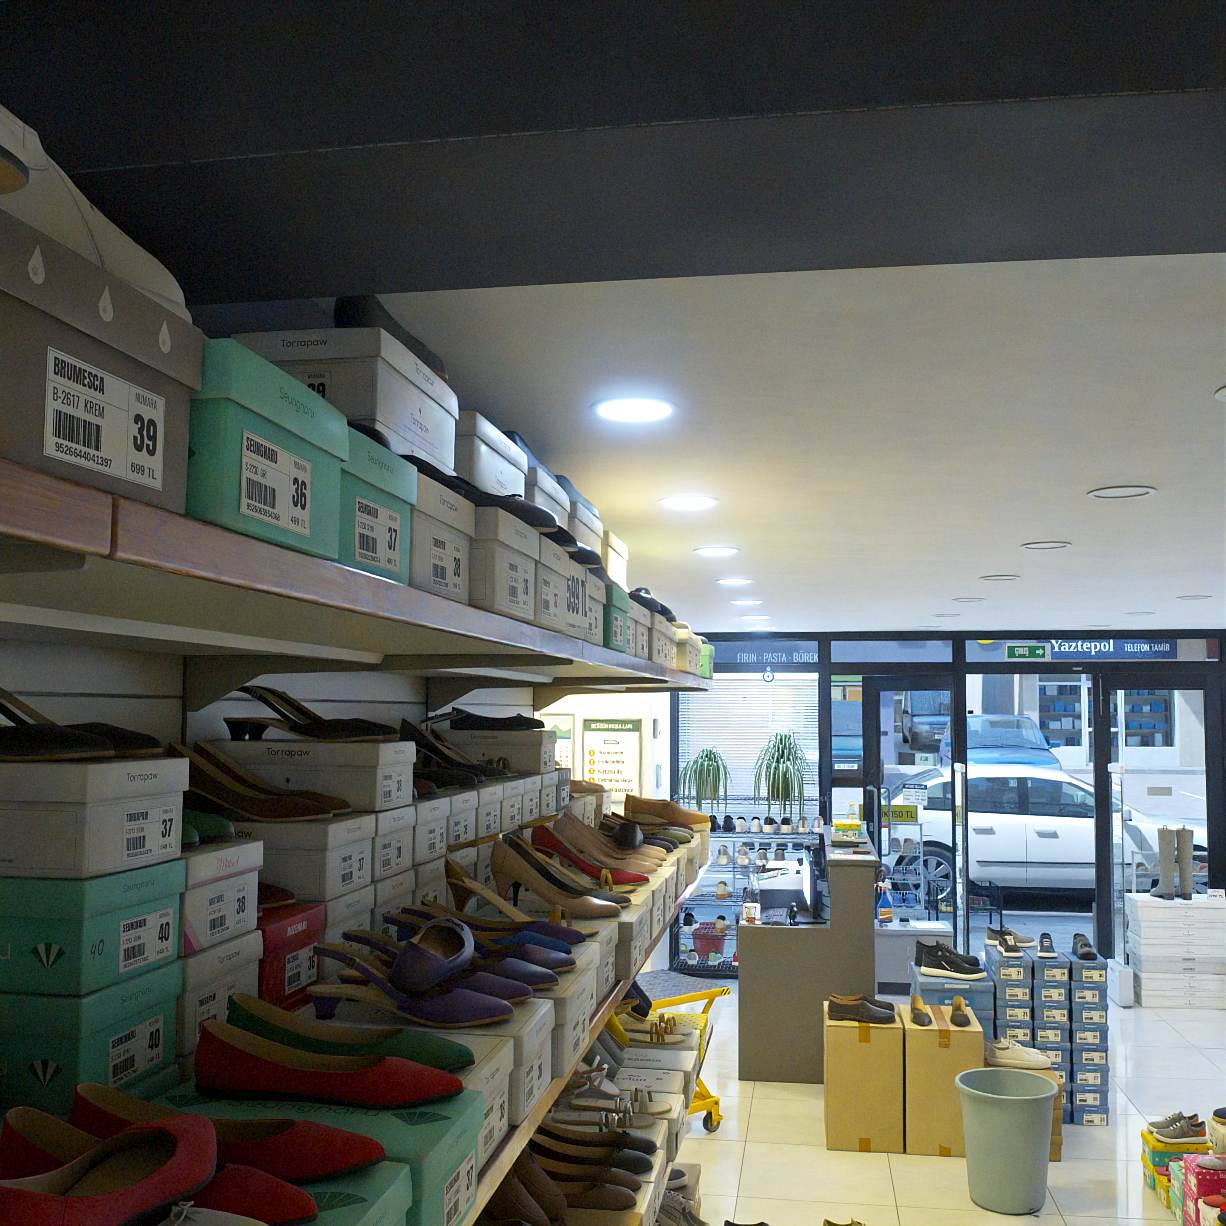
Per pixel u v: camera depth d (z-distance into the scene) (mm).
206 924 1321
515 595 1324
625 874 2554
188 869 1277
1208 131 818
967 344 1797
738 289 1570
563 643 1640
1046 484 2902
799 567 4622
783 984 5972
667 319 1694
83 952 1092
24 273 512
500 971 1592
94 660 1636
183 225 993
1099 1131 5206
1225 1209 3879
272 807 1686
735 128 825
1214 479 2819
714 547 4051
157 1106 987
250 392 699
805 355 1861
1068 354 1841
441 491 1124
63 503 537
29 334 521
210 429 679
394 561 996
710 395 2103
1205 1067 6132
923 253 1050
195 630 1250
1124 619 7133
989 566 4556
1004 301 1605
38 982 1094
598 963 1919
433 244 1037
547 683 3027
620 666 2133
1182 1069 6104
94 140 892
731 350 1838
